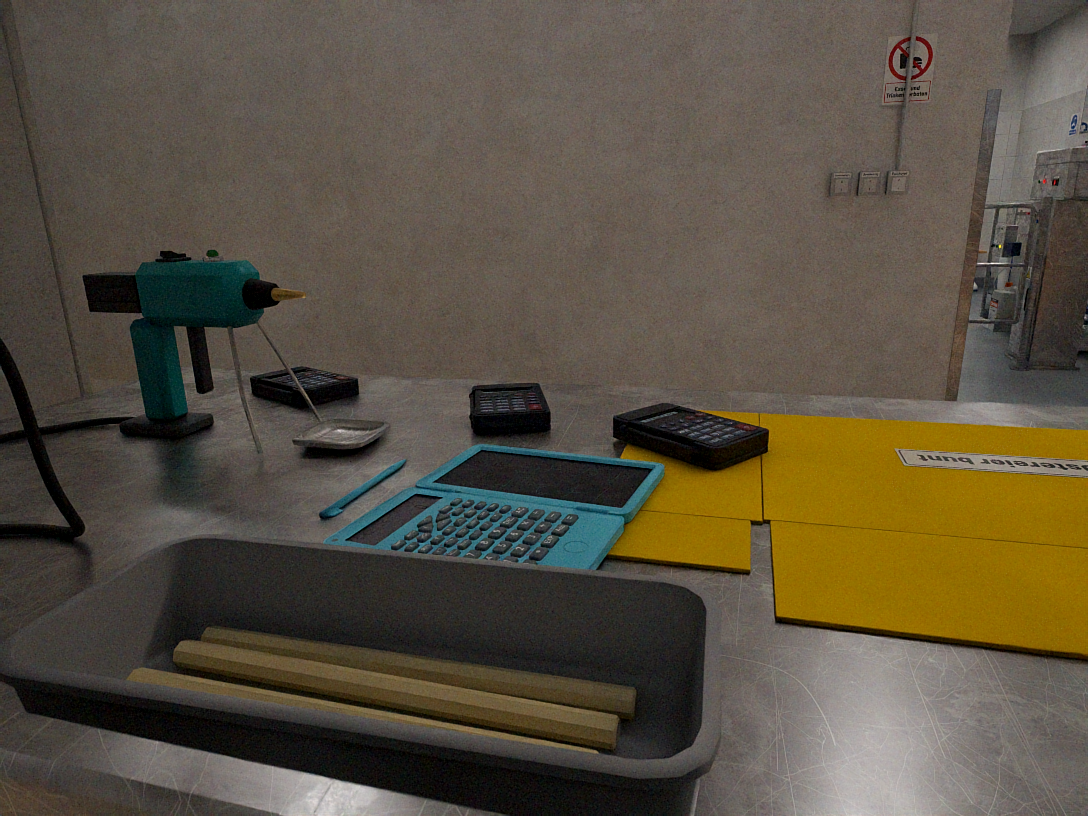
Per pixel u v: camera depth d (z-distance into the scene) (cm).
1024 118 803.5
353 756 22.1
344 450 60.2
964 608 35.0
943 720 28.0
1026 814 23.6
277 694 28.1
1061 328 438.5
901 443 58.8
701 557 40.7
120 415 73.5
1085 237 422.2
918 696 29.4
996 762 25.8
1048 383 411.7
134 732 24.3
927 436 60.4
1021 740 26.9
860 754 26.4
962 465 53.5
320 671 29.4
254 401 77.7
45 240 93.6
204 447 62.8
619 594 29.5
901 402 71.6
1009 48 798.6
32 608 37.5
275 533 45.6
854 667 31.3
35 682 23.9
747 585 38.1
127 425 66.4
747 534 43.3
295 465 57.8
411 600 31.9
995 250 559.5
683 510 46.9
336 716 21.7
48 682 23.8
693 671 28.1
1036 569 38.5
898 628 33.5
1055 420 64.8
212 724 23.1
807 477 52.0
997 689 29.7
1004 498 47.6
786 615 34.8
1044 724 27.6
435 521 44.9
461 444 62.0
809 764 25.9
